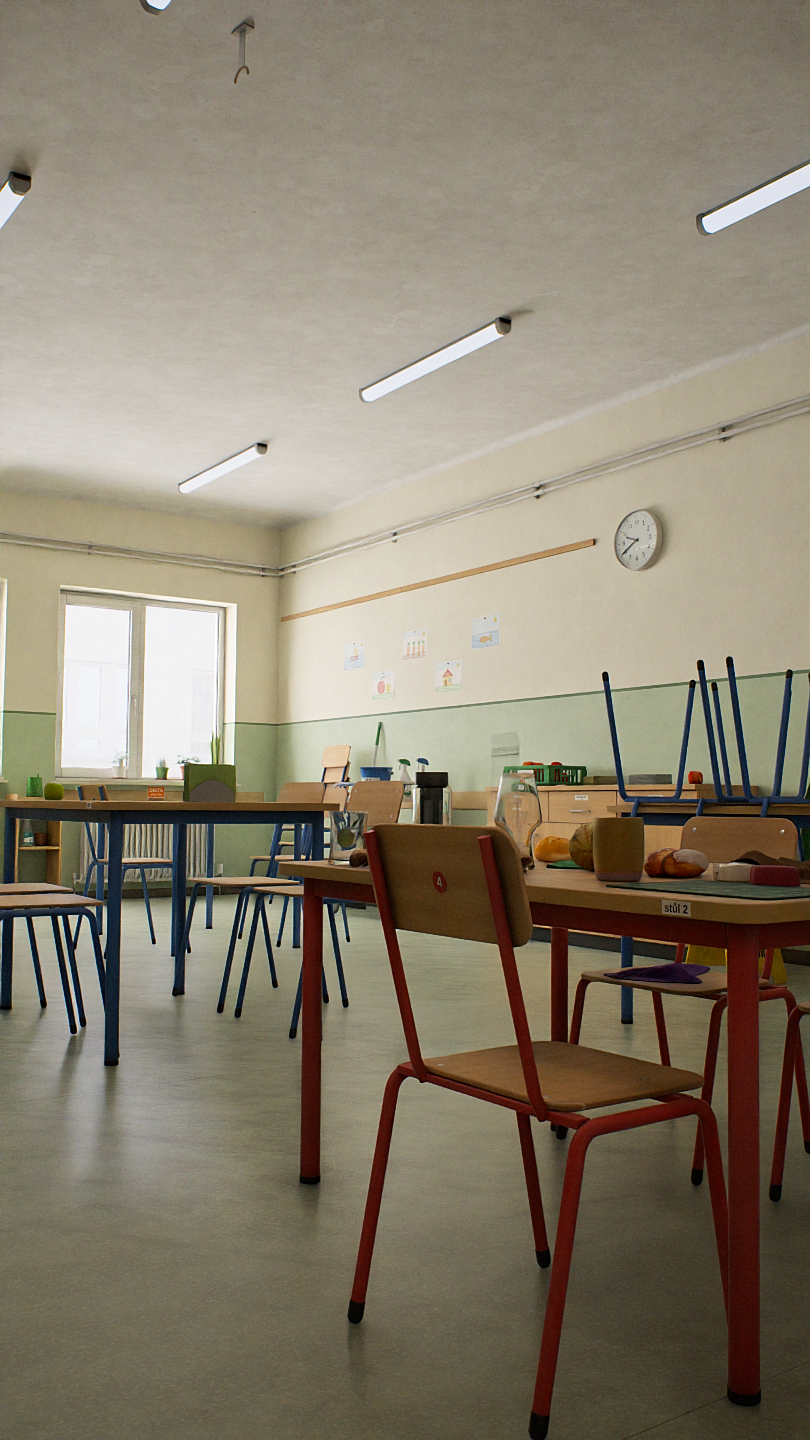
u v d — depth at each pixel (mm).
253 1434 1418
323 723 9450
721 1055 3616
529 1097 1518
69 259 5151
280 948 6194
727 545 6165
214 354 6258
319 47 3675
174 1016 4208
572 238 4931
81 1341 1659
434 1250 2020
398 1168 2477
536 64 3753
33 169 4404
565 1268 1433
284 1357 1620
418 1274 1915
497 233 4894
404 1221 2161
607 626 6868
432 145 4233
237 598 9925
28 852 8829
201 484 8585
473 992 4804
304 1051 2392
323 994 4503
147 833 9239
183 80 3850
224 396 6912
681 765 4280
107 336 6017
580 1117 1492
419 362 6289
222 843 9733
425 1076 1730
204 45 3667
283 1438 1409
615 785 6106
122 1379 1550
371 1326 1721
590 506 7029
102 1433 1414
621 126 4098
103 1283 1864
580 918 1783
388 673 8717
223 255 5111
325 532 9559
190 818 3595
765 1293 1842
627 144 4211
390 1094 1777
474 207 4679
